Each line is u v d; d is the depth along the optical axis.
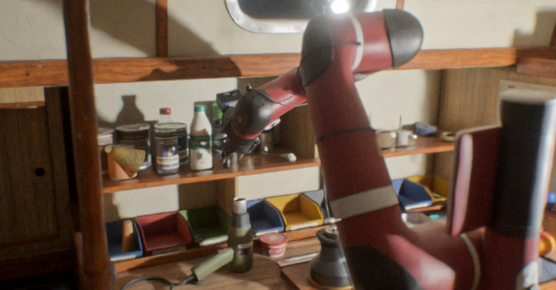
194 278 1.477
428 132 2.039
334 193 0.821
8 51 1.180
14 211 1.351
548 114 0.752
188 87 1.732
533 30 1.813
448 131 2.127
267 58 1.423
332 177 0.822
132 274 1.514
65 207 1.386
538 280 1.492
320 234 1.414
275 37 1.431
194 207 1.843
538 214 0.797
